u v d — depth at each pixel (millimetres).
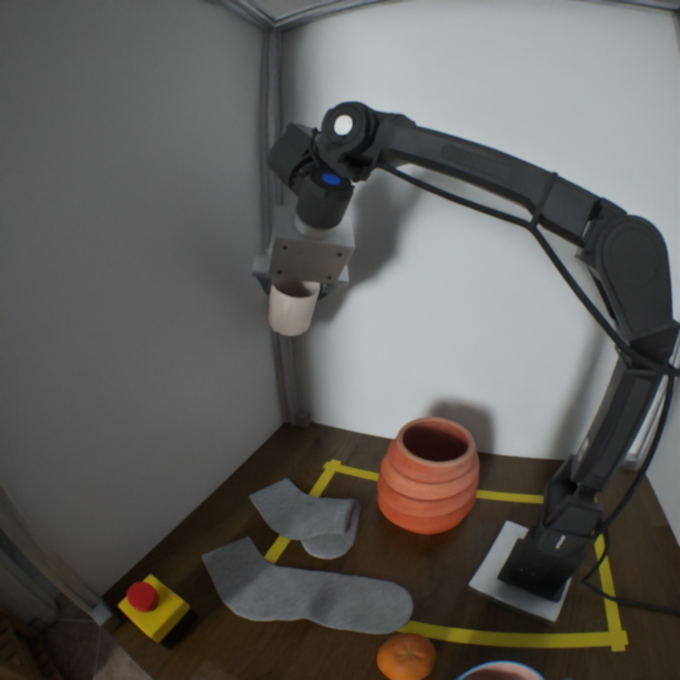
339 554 374
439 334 539
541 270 437
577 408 470
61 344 244
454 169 225
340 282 465
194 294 436
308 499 481
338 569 351
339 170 288
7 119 128
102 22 167
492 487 478
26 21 96
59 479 227
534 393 499
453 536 391
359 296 576
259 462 577
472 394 548
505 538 353
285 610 282
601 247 162
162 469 385
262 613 274
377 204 509
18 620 358
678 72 196
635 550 259
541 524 238
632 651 130
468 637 228
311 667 207
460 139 215
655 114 253
